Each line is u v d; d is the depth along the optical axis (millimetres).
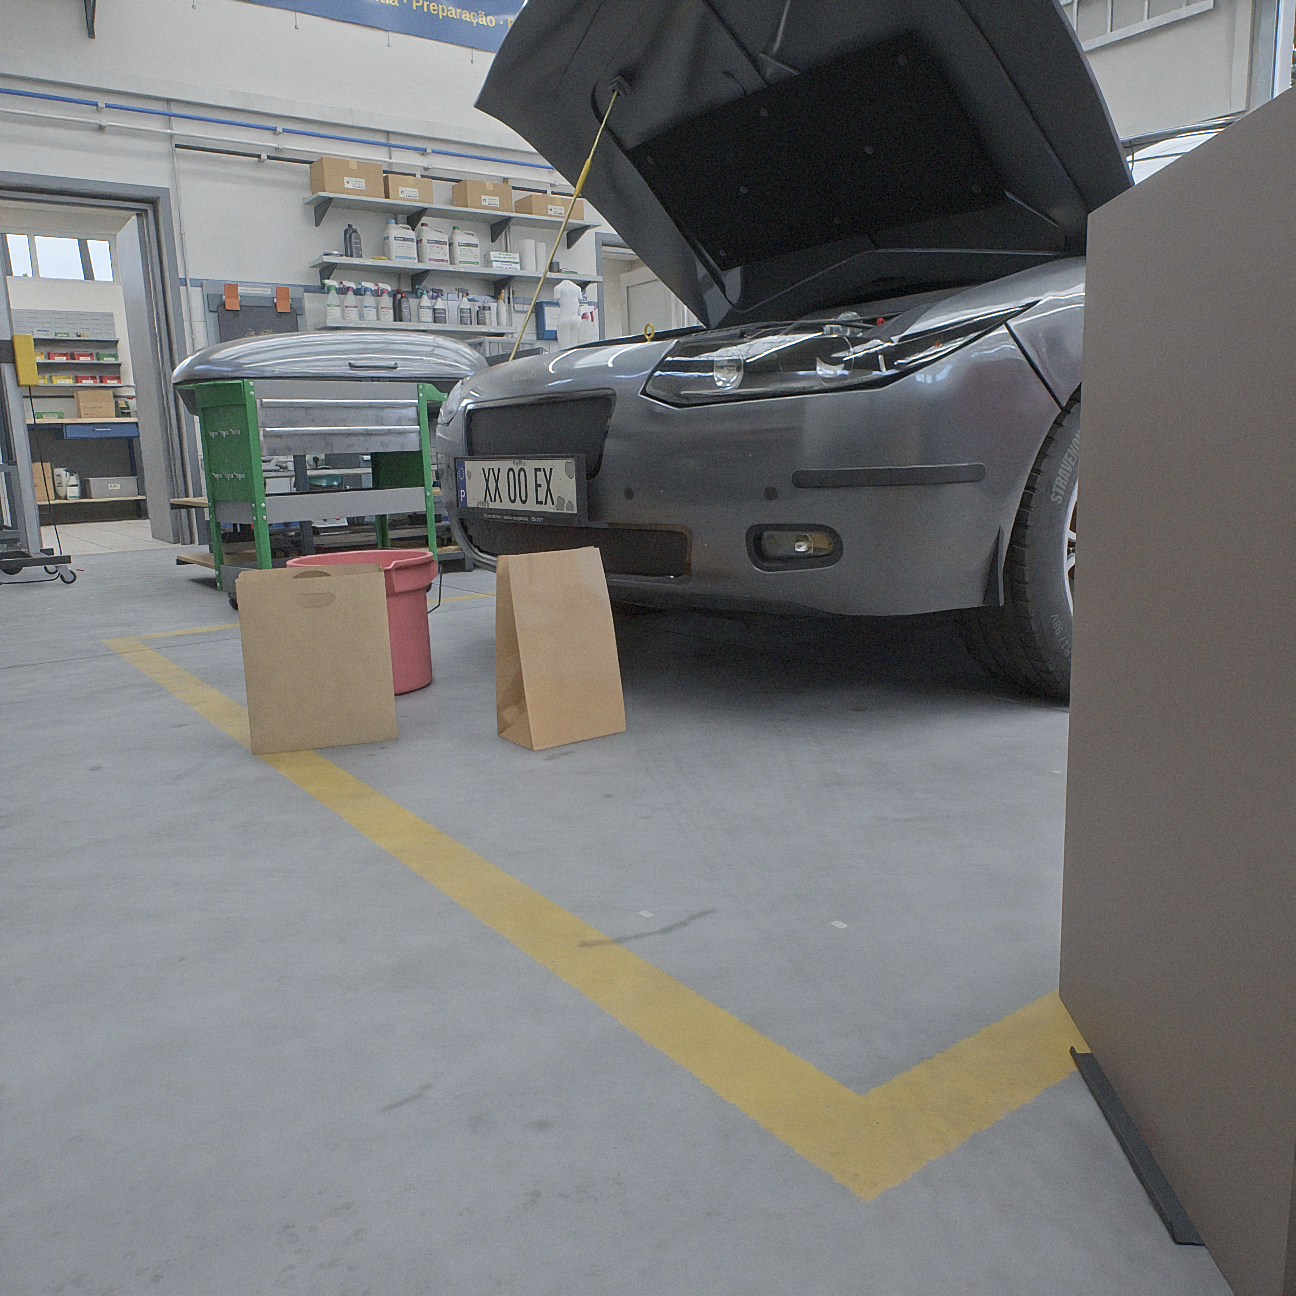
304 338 4306
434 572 2464
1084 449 917
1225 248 651
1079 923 957
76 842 1533
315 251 6822
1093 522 898
